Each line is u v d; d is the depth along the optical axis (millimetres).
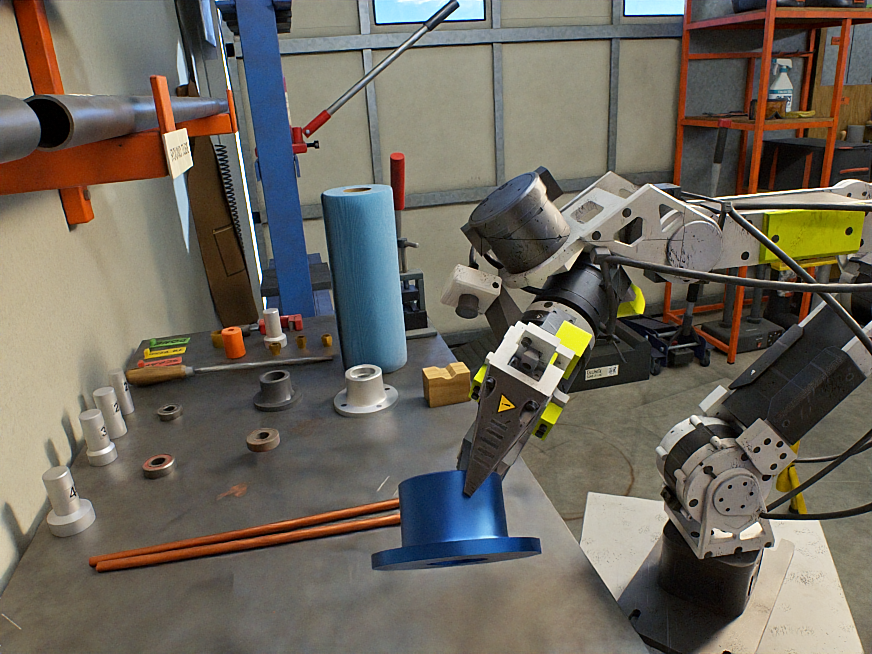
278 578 561
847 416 2394
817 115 3144
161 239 1526
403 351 970
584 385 2737
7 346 678
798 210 436
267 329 1072
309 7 2563
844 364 489
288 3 1219
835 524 1828
